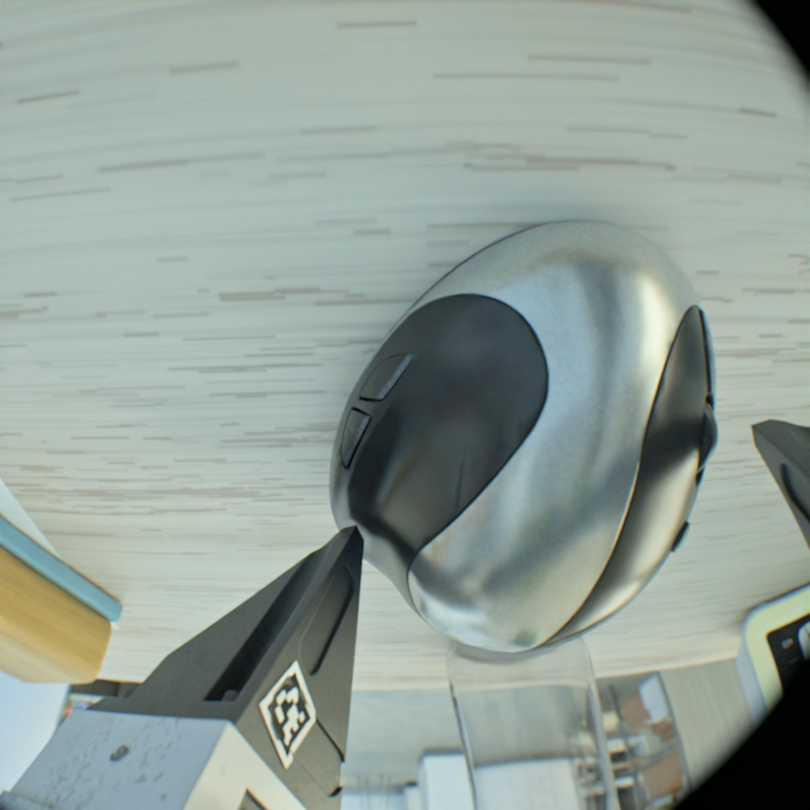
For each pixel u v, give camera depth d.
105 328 0.115
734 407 0.128
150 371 0.123
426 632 0.221
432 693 3.141
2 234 0.099
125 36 0.076
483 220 0.096
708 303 0.107
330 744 0.088
